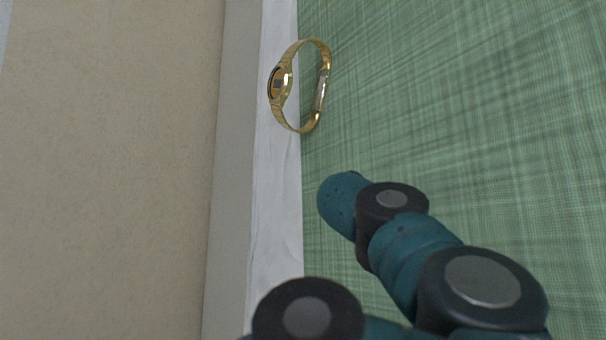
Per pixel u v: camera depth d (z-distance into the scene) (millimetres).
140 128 466
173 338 461
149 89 477
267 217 336
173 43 502
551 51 138
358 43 244
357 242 101
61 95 420
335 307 53
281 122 265
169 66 495
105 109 445
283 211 312
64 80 423
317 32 292
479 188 157
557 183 132
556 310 128
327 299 54
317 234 260
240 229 395
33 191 396
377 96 221
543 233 134
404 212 90
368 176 220
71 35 432
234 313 383
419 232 82
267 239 331
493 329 58
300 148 299
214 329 430
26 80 403
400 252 81
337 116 255
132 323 437
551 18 140
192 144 502
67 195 413
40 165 402
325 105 270
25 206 390
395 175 201
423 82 191
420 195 98
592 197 122
